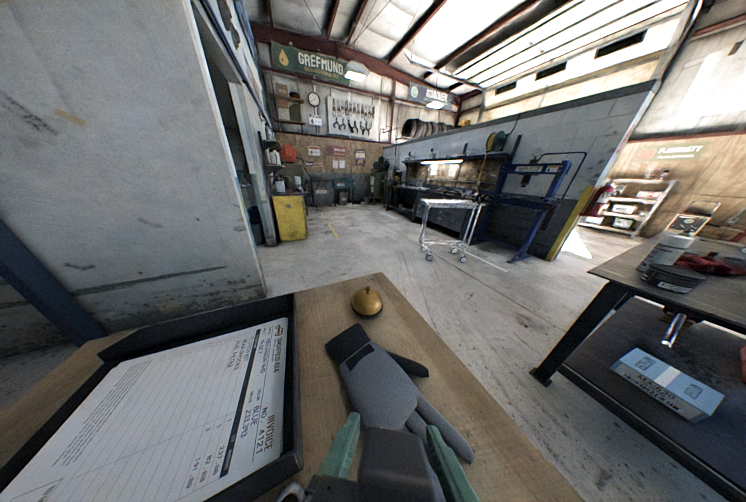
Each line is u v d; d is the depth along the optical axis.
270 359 0.293
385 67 5.608
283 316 0.382
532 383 1.038
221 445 0.200
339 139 5.819
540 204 2.237
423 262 2.414
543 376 1.034
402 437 0.085
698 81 3.010
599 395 0.844
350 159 6.234
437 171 4.230
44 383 0.257
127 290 1.210
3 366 1.046
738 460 0.650
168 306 1.357
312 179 5.414
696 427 0.734
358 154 6.277
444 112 7.202
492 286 1.936
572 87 4.337
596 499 0.669
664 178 3.446
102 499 0.166
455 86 6.455
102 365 0.279
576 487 0.694
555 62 4.423
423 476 0.063
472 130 3.336
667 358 1.016
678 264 0.831
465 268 2.291
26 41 0.731
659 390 0.813
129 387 0.250
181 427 0.213
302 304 0.422
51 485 0.173
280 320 0.369
